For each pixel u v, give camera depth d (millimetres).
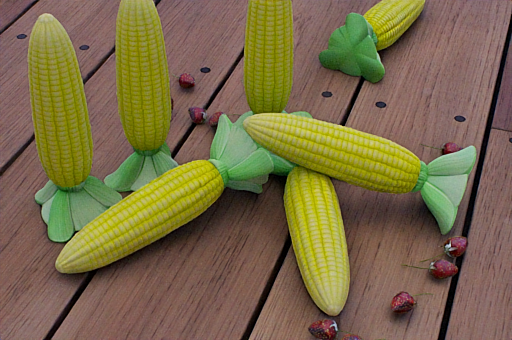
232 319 675
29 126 872
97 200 766
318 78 948
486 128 906
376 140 739
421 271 718
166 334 662
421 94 926
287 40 772
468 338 663
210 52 989
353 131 739
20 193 791
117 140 856
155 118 752
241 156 746
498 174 821
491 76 956
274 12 751
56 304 685
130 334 661
